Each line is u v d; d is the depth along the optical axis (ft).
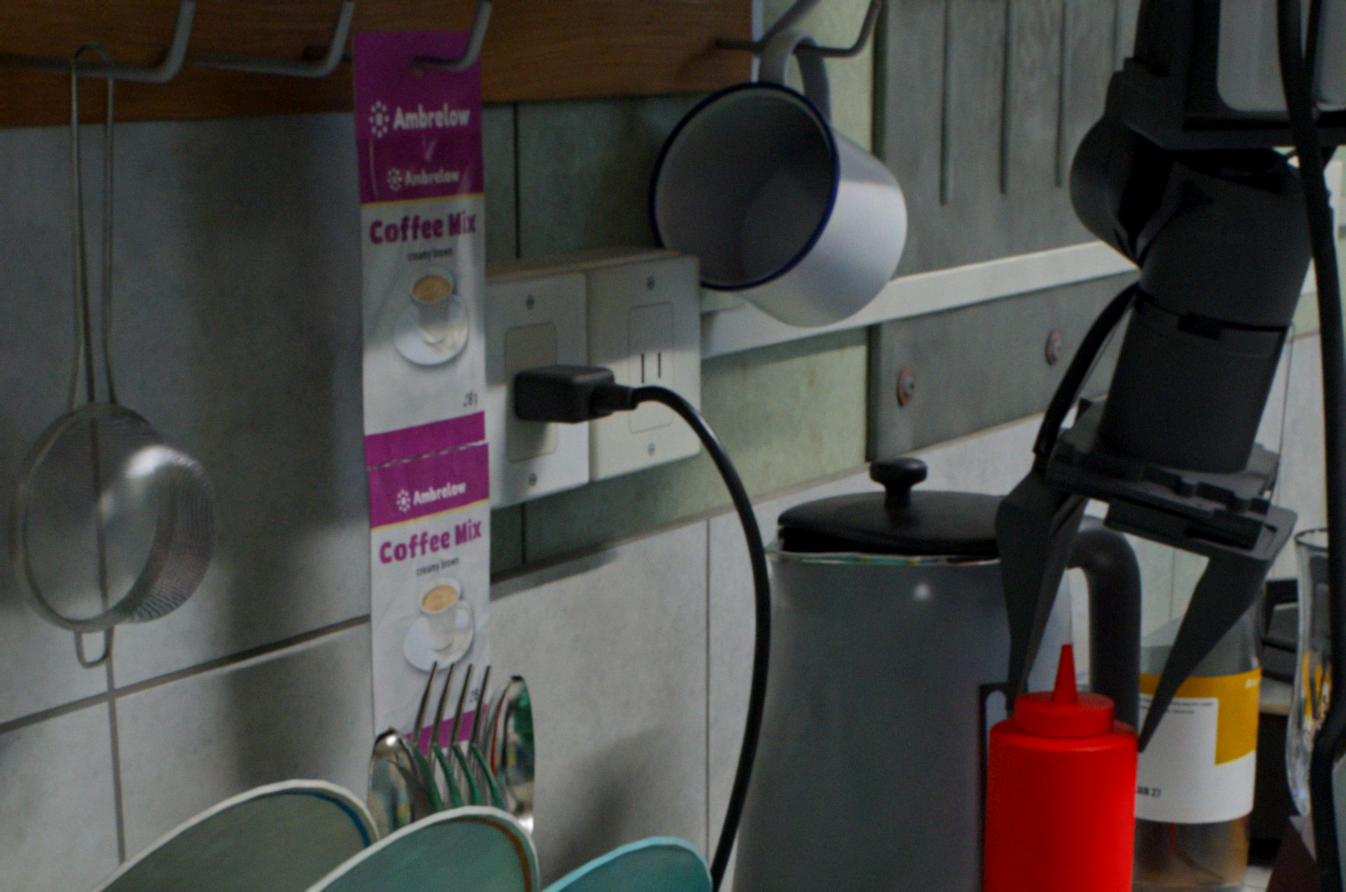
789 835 3.643
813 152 3.921
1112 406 3.282
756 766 3.711
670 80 3.719
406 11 3.203
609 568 3.816
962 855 3.570
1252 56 2.909
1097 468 3.247
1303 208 3.113
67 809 2.947
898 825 3.564
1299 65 2.761
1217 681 4.149
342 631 3.315
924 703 3.528
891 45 4.306
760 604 3.281
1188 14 3.014
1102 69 5.046
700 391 4.024
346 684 3.338
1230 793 4.217
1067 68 4.889
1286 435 6.217
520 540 3.680
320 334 3.189
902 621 3.511
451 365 3.111
